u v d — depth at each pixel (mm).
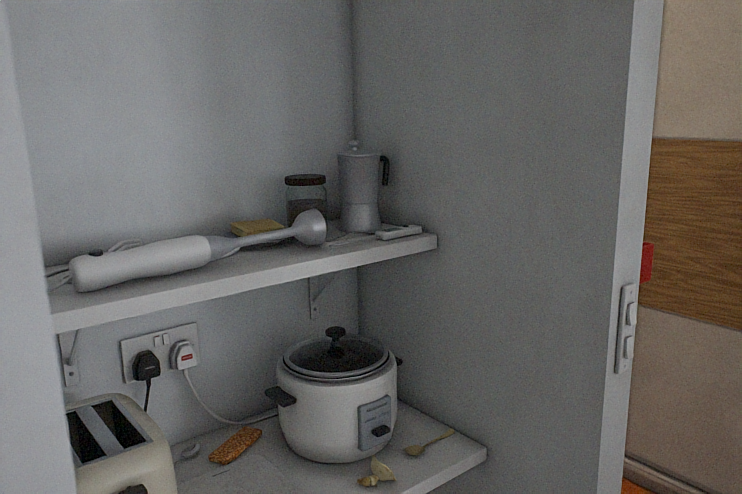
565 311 1008
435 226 1216
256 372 1321
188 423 1240
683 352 2314
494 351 1146
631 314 957
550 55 954
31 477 454
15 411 439
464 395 1229
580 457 1032
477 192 1116
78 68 1005
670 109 2208
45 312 440
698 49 2102
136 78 1064
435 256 1230
